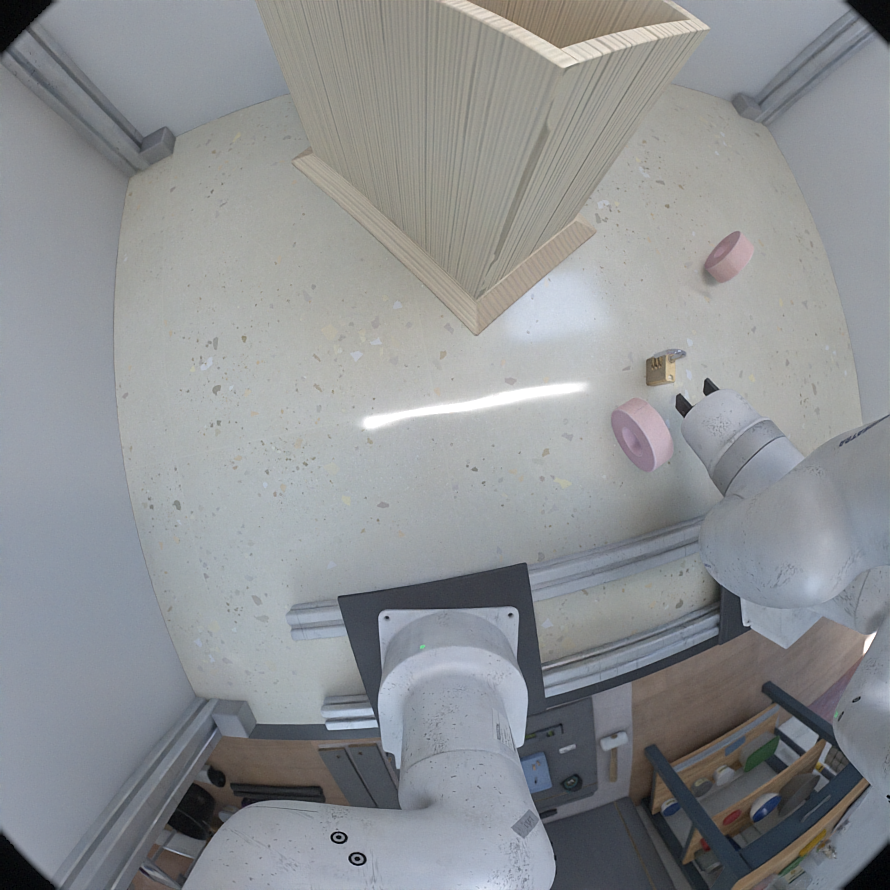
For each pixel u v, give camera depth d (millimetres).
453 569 410
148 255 385
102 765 188
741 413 298
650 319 415
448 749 202
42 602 210
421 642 314
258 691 403
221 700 397
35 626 191
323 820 134
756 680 1249
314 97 247
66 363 296
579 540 416
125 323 386
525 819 145
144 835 154
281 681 404
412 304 403
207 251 390
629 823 1072
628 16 129
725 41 268
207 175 386
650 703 1219
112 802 165
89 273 327
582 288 411
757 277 422
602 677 390
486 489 410
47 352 264
